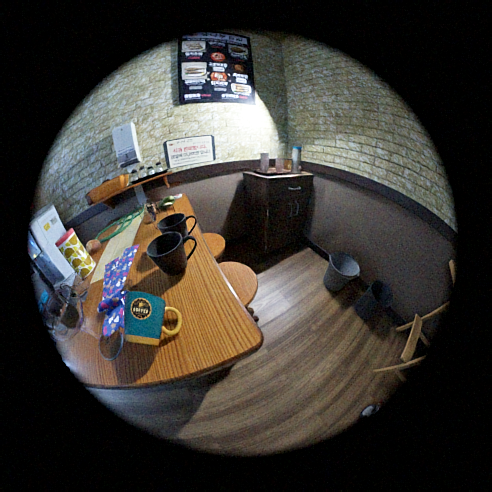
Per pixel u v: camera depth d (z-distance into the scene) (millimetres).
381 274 713
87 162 422
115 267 336
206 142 835
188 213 619
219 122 779
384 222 620
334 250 1140
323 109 627
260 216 1120
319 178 1018
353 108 429
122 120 424
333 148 762
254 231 1323
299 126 911
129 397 282
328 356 572
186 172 887
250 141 989
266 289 1069
